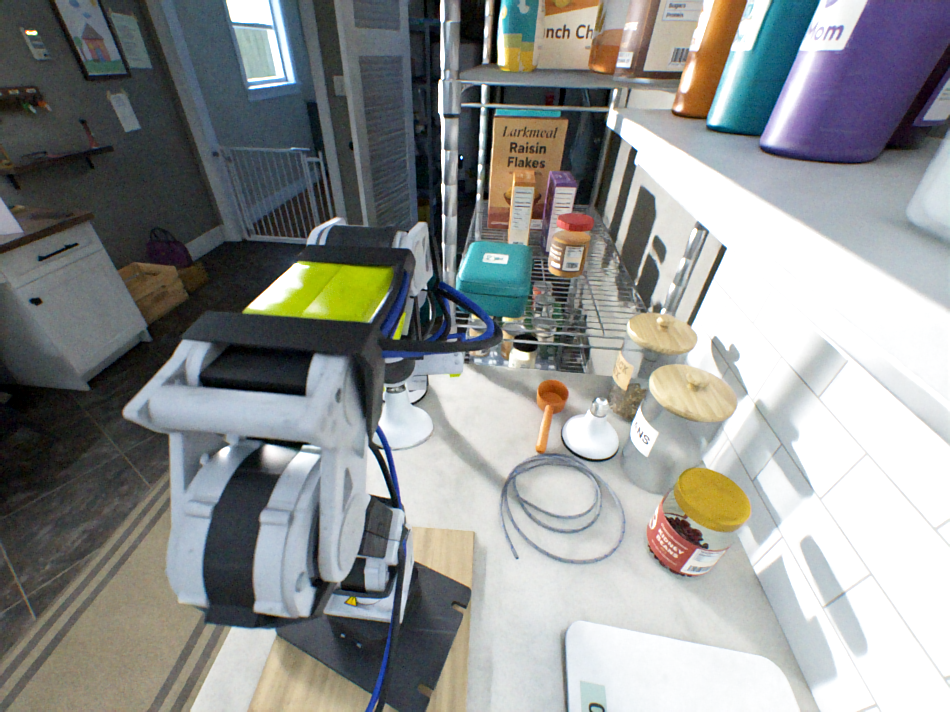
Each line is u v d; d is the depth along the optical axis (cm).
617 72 60.4
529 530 54.4
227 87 354.6
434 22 270.3
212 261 330.4
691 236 66.2
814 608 41.7
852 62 23.2
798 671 42.8
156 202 292.0
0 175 202.4
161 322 257.1
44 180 221.3
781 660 43.5
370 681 39.8
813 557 42.2
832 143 25.2
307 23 263.1
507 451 65.0
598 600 47.7
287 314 21.4
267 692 39.7
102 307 208.1
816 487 42.5
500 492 58.9
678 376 54.0
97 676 113.8
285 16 430.6
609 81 61.1
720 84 35.0
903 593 33.4
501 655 43.1
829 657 39.6
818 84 24.5
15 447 176.8
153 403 16.0
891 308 12.5
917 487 32.9
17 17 204.8
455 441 66.4
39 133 217.4
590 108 57.0
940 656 30.6
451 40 53.3
